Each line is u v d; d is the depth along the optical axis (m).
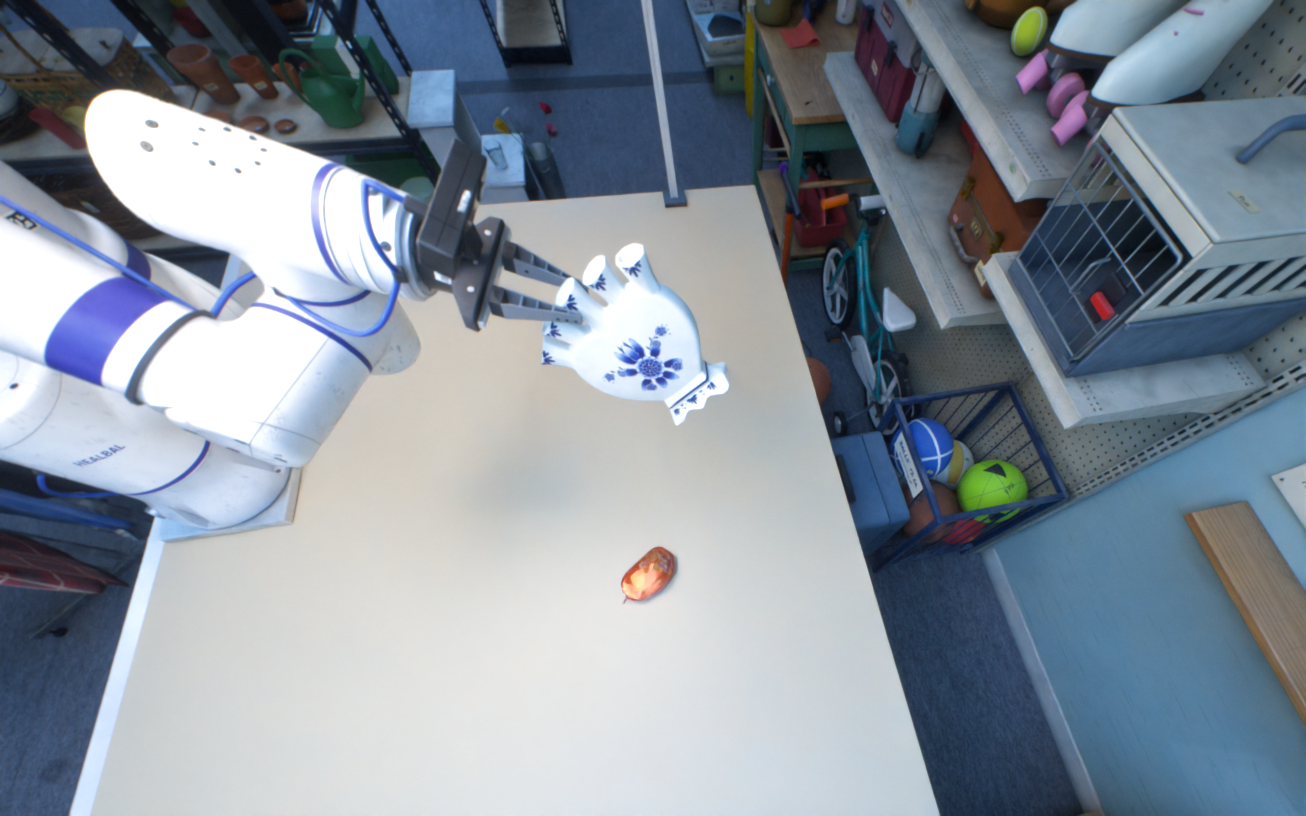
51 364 0.336
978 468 1.365
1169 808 1.194
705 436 0.889
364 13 2.902
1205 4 0.624
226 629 0.706
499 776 0.659
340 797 0.637
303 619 0.719
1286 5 0.685
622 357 0.517
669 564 0.771
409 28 2.875
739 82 2.799
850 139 1.681
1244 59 0.743
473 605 0.744
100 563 1.589
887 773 0.694
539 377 0.913
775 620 0.767
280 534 0.765
